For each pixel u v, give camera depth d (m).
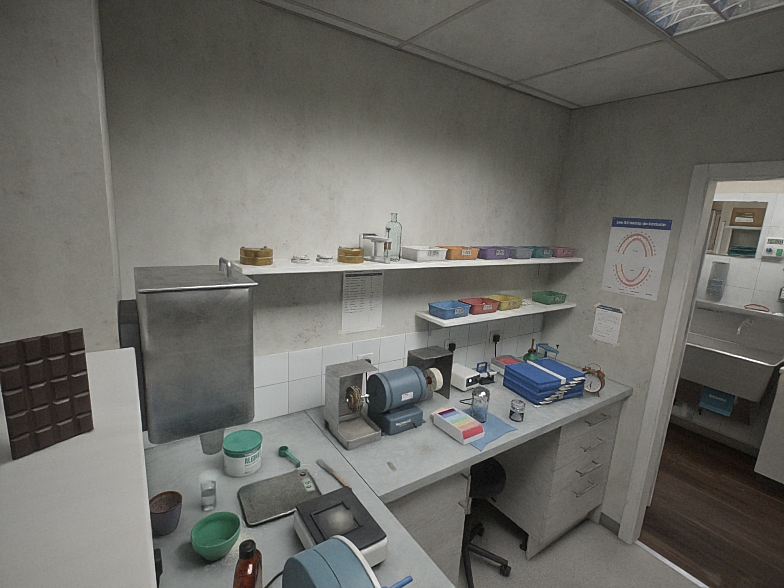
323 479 1.283
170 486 1.209
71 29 0.571
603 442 2.071
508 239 2.261
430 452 1.464
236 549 1.003
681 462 3.043
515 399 1.936
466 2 1.239
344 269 1.446
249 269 1.253
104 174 0.626
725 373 2.911
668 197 1.963
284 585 0.722
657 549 2.203
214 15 1.248
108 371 0.591
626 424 2.206
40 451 0.399
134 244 1.251
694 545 2.245
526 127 2.159
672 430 3.521
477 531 2.157
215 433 0.904
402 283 1.891
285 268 1.319
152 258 1.286
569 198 2.399
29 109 0.563
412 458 1.422
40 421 0.396
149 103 1.200
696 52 1.484
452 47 1.578
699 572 2.068
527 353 2.374
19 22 0.540
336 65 1.500
